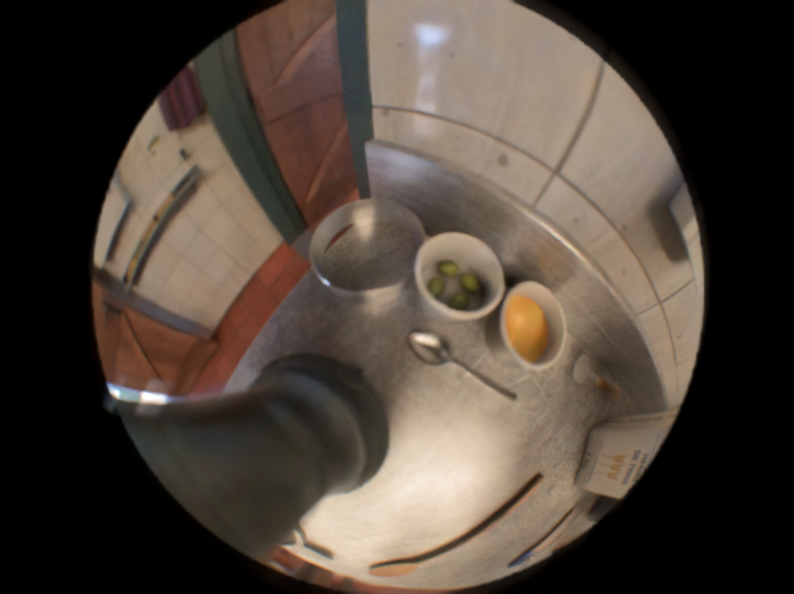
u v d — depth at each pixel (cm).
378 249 22.1
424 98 10.7
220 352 93.2
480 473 11.9
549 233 11.7
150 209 24.0
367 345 17.7
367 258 21.6
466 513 9.2
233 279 102.6
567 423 12.9
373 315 18.9
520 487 10.0
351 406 11.5
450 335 18.2
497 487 10.6
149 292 36.9
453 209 17.0
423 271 20.3
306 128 75.4
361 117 15.5
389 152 15.4
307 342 17.6
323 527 7.6
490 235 16.5
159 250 39.0
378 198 22.5
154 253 35.9
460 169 13.7
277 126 60.1
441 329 18.4
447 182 14.8
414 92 10.5
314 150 91.9
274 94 42.6
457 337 18.1
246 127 47.0
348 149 113.9
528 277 16.9
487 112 9.2
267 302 110.4
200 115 22.0
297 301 19.3
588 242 11.1
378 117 14.7
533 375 16.1
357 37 5.6
